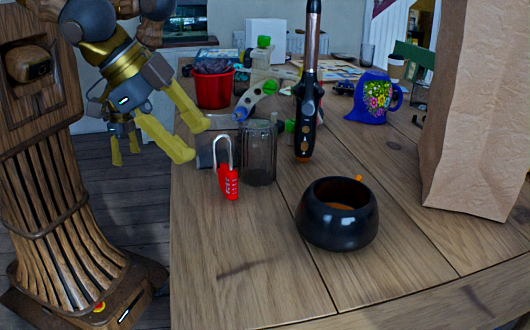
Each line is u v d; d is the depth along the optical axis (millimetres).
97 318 892
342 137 746
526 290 344
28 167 740
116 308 935
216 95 858
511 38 367
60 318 940
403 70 4330
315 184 453
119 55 366
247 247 433
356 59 1587
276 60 1383
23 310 940
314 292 368
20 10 605
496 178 453
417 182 582
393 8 3805
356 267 402
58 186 850
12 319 1031
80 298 906
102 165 2110
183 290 365
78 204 929
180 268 395
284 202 524
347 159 654
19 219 775
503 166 438
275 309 347
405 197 539
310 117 587
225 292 366
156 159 2198
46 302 899
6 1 1926
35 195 775
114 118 932
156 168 2093
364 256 419
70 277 900
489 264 393
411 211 505
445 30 501
